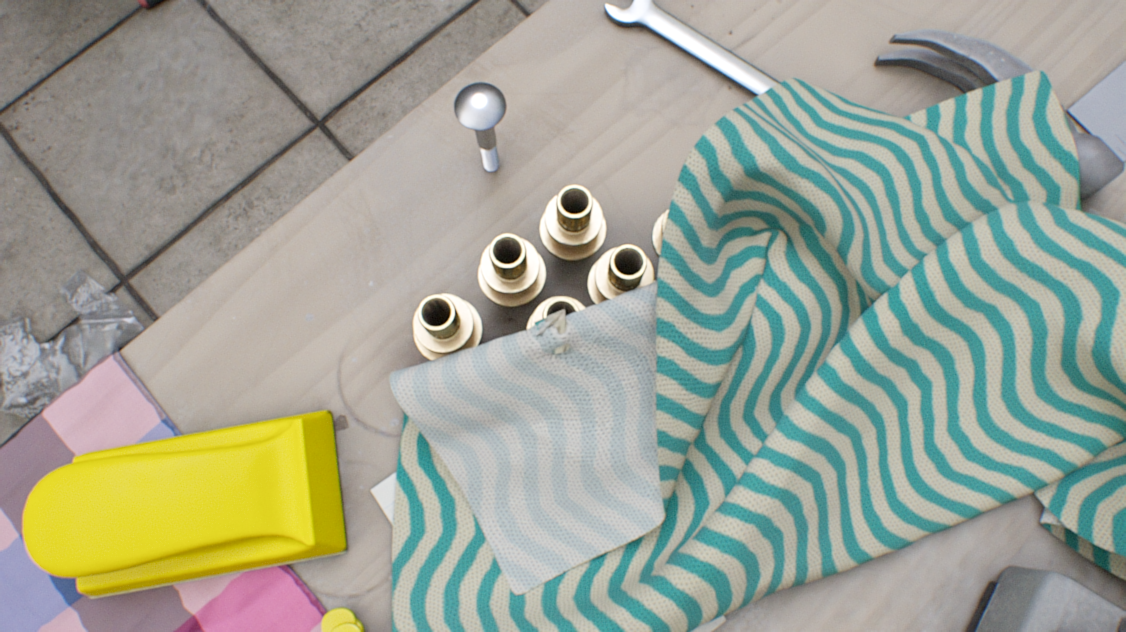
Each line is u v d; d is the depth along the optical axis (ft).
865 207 1.124
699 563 0.983
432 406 1.060
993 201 1.203
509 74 1.329
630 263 1.099
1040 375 1.112
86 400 1.171
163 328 1.212
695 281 1.035
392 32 4.650
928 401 1.132
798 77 1.331
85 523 0.985
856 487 1.086
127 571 1.060
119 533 0.988
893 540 1.087
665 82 1.327
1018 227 1.112
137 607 1.098
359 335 1.211
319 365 1.198
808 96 1.205
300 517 1.056
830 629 1.104
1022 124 1.220
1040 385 1.115
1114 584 1.120
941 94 1.325
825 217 1.066
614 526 1.091
